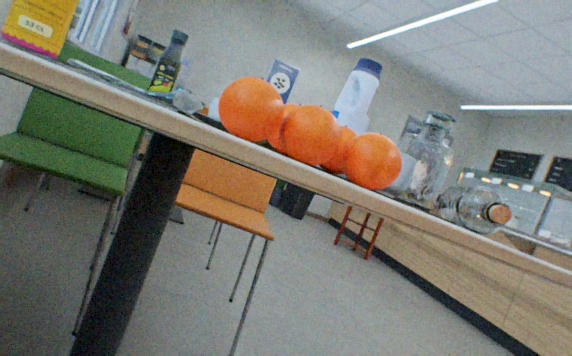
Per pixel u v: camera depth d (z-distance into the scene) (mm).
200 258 2272
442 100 6574
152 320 1419
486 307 3184
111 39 3722
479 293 3286
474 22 4064
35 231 1754
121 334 786
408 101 6400
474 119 6811
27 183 2353
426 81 6434
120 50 4474
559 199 5344
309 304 2239
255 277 1384
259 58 5630
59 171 1094
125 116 375
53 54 404
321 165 600
